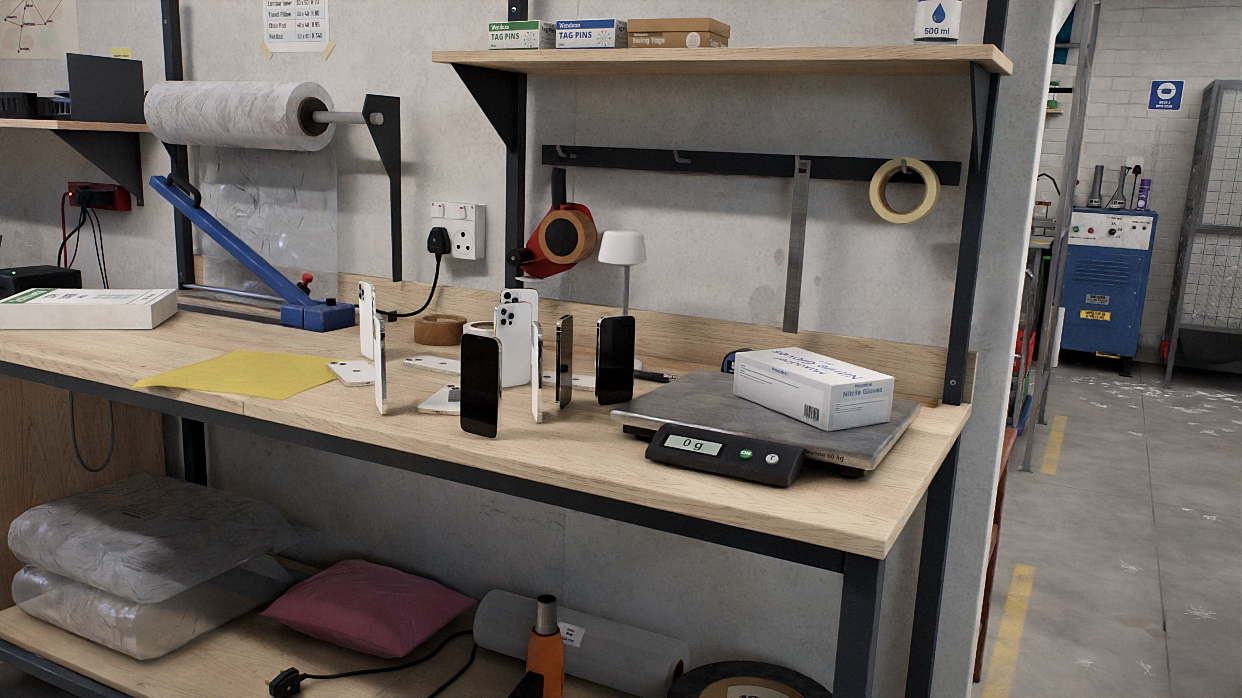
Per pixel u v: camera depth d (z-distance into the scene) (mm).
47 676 1952
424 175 2135
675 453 1245
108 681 1895
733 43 1757
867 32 1645
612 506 1244
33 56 2693
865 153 1682
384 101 2041
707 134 1811
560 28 1701
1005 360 1633
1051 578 3008
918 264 1673
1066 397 5345
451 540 2284
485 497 2213
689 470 1241
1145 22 6069
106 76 2355
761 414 1357
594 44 1672
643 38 1603
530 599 2032
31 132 2758
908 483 1225
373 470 2363
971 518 1706
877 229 1695
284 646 2040
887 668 1829
